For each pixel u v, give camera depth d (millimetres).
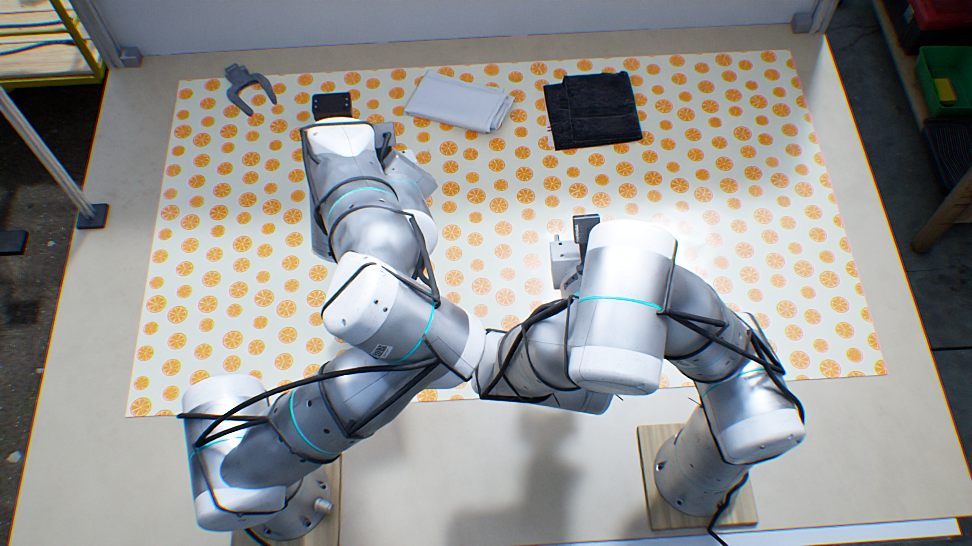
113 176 1896
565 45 2065
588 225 1309
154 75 2040
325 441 1027
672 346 982
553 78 2011
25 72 2699
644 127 1936
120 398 1638
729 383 1180
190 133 1949
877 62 3135
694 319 930
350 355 1013
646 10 2031
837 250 1772
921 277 2693
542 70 2024
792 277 1742
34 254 2786
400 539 1502
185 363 1670
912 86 2820
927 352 1659
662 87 1993
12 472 2429
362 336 914
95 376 1661
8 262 2772
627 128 1902
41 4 2848
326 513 1479
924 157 2922
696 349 995
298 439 1036
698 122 1941
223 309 1727
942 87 2772
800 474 1546
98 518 1526
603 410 1275
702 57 2037
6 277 2745
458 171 1884
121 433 1604
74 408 1630
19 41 2766
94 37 1954
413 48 2068
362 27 2031
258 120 1964
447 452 1578
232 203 1852
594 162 1891
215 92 2007
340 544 1499
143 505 1537
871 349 1662
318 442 1030
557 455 1572
